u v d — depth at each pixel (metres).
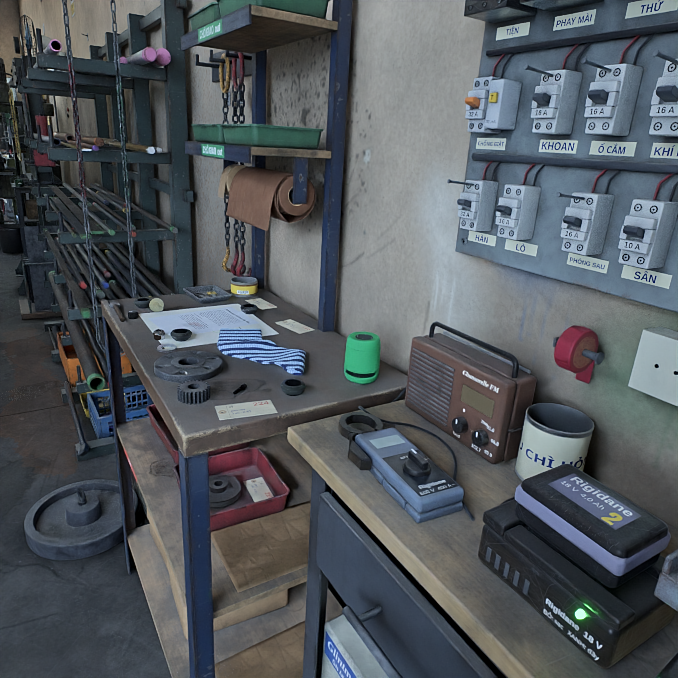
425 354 0.816
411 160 0.953
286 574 0.983
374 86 1.016
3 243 5.478
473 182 0.763
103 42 3.208
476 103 0.723
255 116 1.367
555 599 0.473
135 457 1.309
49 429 2.346
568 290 0.715
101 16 3.158
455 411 0.776
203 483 0.796
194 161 2.012
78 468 2.088
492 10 0.671
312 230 1.298
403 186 0.981
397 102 0.965
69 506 1.725
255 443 1.401
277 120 1.381
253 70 1.341
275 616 1.323
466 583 0.527
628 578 0.452
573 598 0.459
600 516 0.468
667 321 0.610
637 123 0.591
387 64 0.975
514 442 0.735
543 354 0.763
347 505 0.731
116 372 1.413
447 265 0.909
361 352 0.928
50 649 1.357
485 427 0.728
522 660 0.450
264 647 1.240
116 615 1.463
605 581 0.448
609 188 0.628
